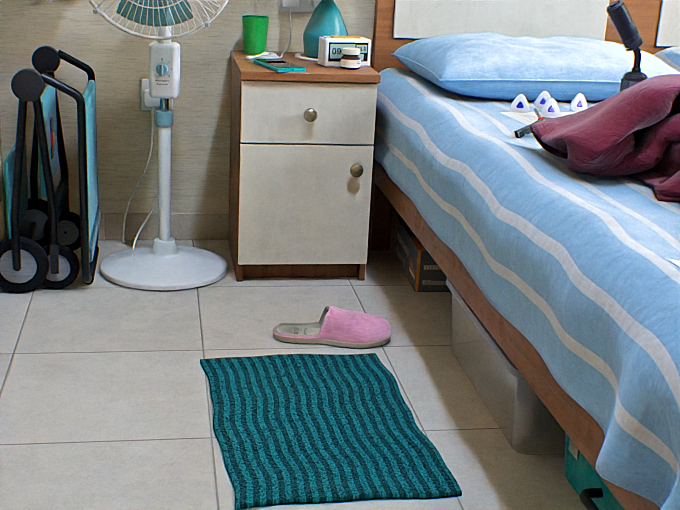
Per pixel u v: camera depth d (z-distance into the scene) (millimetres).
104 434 1906
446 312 2580
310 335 2339
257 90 2545
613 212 1572
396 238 2962
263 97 2553
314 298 2626
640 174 1844
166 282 2626
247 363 2210
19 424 1926
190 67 2879
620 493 1353
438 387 2167
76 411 1986
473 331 2470
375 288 2719
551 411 1592
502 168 1854
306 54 2776
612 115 1783
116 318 2436
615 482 1230
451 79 2465
